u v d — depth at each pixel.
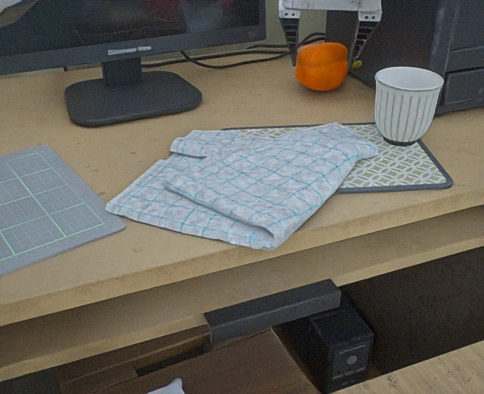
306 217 0.581
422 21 0.767
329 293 0.659
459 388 0.642
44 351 0.582
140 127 0.796
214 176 0.635
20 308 0.496
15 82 0.951
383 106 0.707
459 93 0.809
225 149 0.691
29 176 0.671
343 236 0.605
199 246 0.557
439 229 0.770
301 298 0.651
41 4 0.748
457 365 0.671
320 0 0.773
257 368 0.798
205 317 0.625
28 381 1.356
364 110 0.848
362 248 0.733
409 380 0.652
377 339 1.222
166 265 0.534
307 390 0.766
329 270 0.695
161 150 0.735
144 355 0.820
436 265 0.975
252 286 0.669
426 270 1.005
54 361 0.584
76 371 0.794
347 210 0.612
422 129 0.712
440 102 0.822
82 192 0.639
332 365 1.133
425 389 0.641
